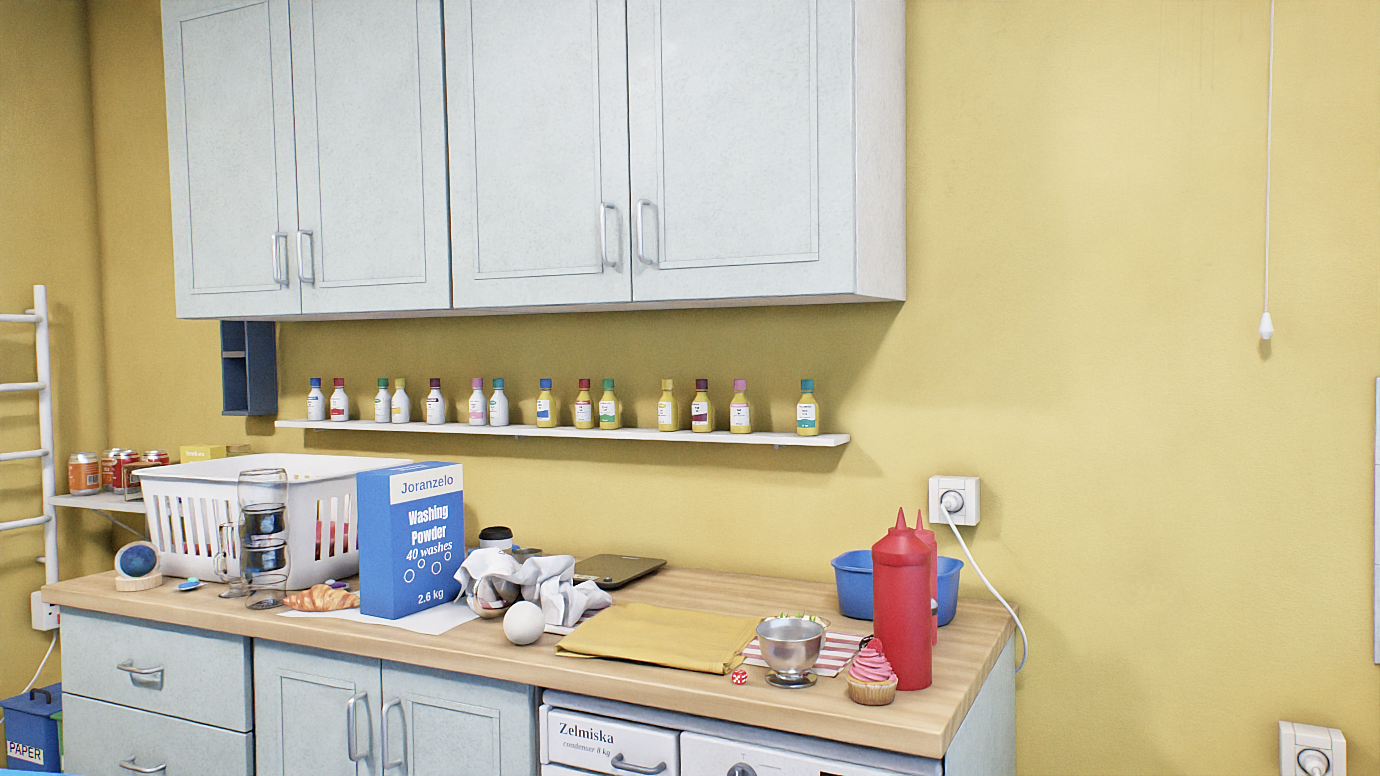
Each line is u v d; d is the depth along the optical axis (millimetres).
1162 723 1599
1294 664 1512
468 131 1793
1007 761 1575
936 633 1466
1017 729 1704
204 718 1774
